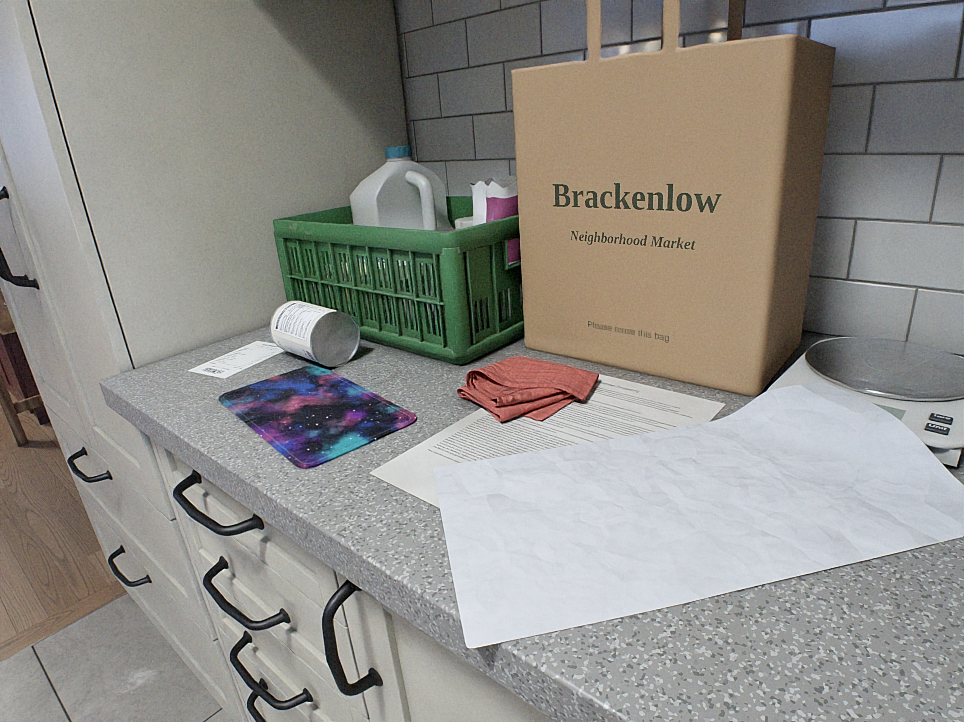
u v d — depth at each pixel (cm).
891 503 42.6
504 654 34.0
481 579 38.8
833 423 50.1
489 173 102.7
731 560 38.5
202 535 86.9
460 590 37.9
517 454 53.1
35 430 276.3
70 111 70.2
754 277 56.2
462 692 49.2
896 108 62.4
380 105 105.5
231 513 72.9
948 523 40.0
